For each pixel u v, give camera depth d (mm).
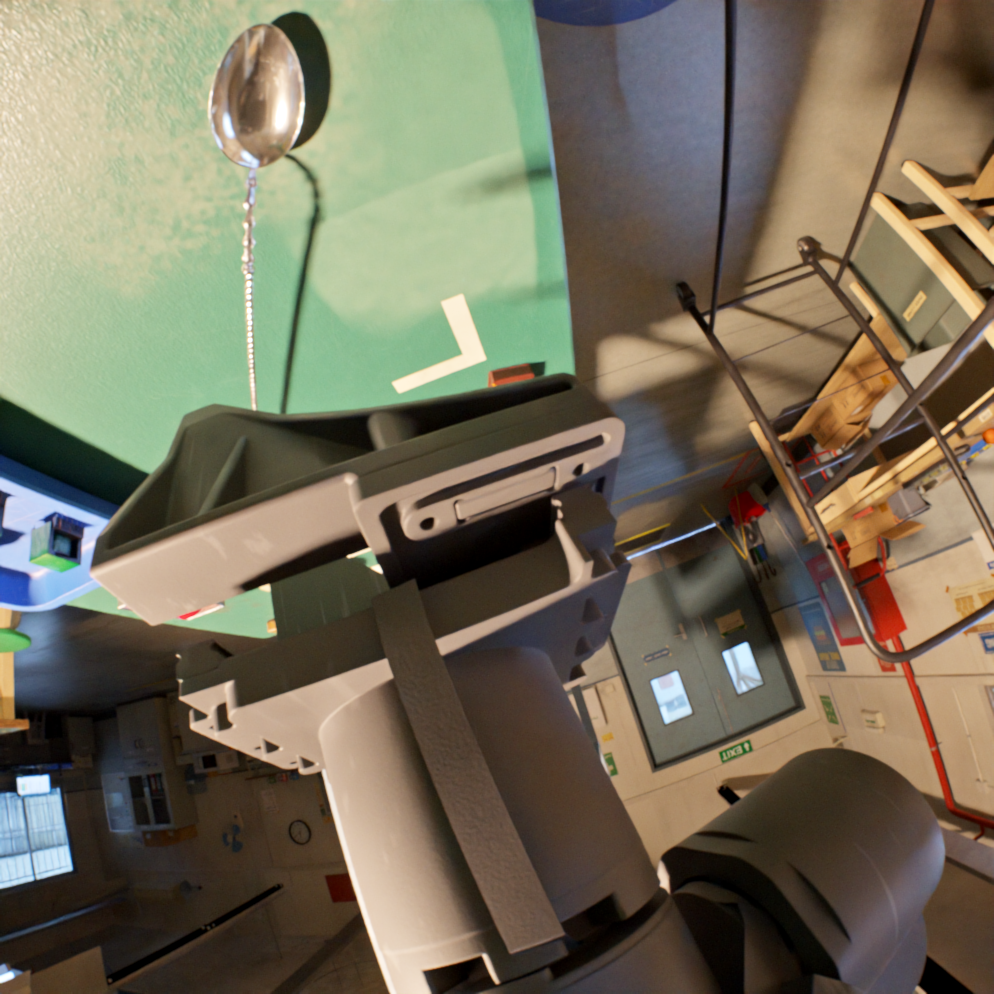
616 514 3494
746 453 3142
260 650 76
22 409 185
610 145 874
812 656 4068
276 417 114
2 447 198
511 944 52
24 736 4355
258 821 4738
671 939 57
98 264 145
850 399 1952
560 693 92
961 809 2051
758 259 1329
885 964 55
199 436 117
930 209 1208
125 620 2503
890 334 1631
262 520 74
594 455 86
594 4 301
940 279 995
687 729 4468
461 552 95
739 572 4910
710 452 2889
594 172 934
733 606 4802
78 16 71
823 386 2455
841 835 72
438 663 71
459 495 79
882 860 66
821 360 2131
